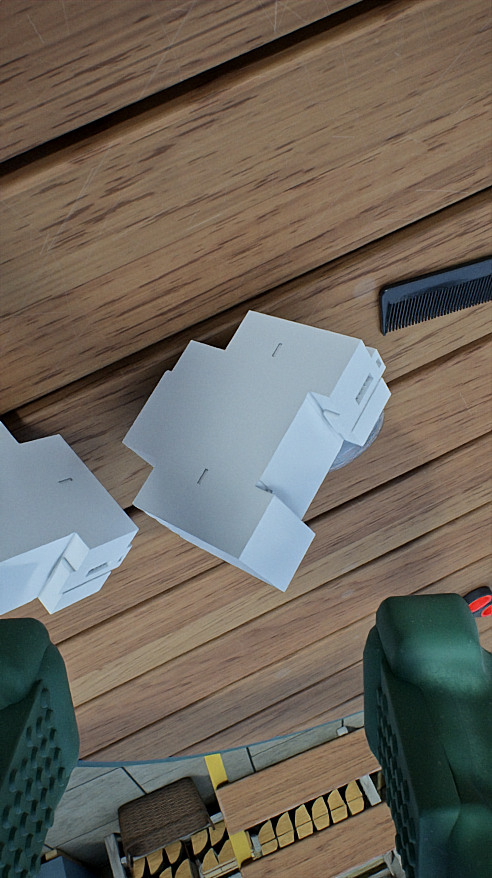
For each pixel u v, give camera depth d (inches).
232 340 10.18
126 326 9.90
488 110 9.62
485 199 10.92
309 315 11.12
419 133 9.46
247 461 9.14
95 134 8.09
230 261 9.78
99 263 9.02
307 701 24.57
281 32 7.81
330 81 8.44
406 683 4.44
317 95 8.51
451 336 12.89
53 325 9.43
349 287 11.01
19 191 7.97
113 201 8.48
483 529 19.71
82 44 7.14
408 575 20.02
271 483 9.18
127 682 18.33
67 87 7.38
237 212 9.26
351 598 19.65
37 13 6.80
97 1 6.92
